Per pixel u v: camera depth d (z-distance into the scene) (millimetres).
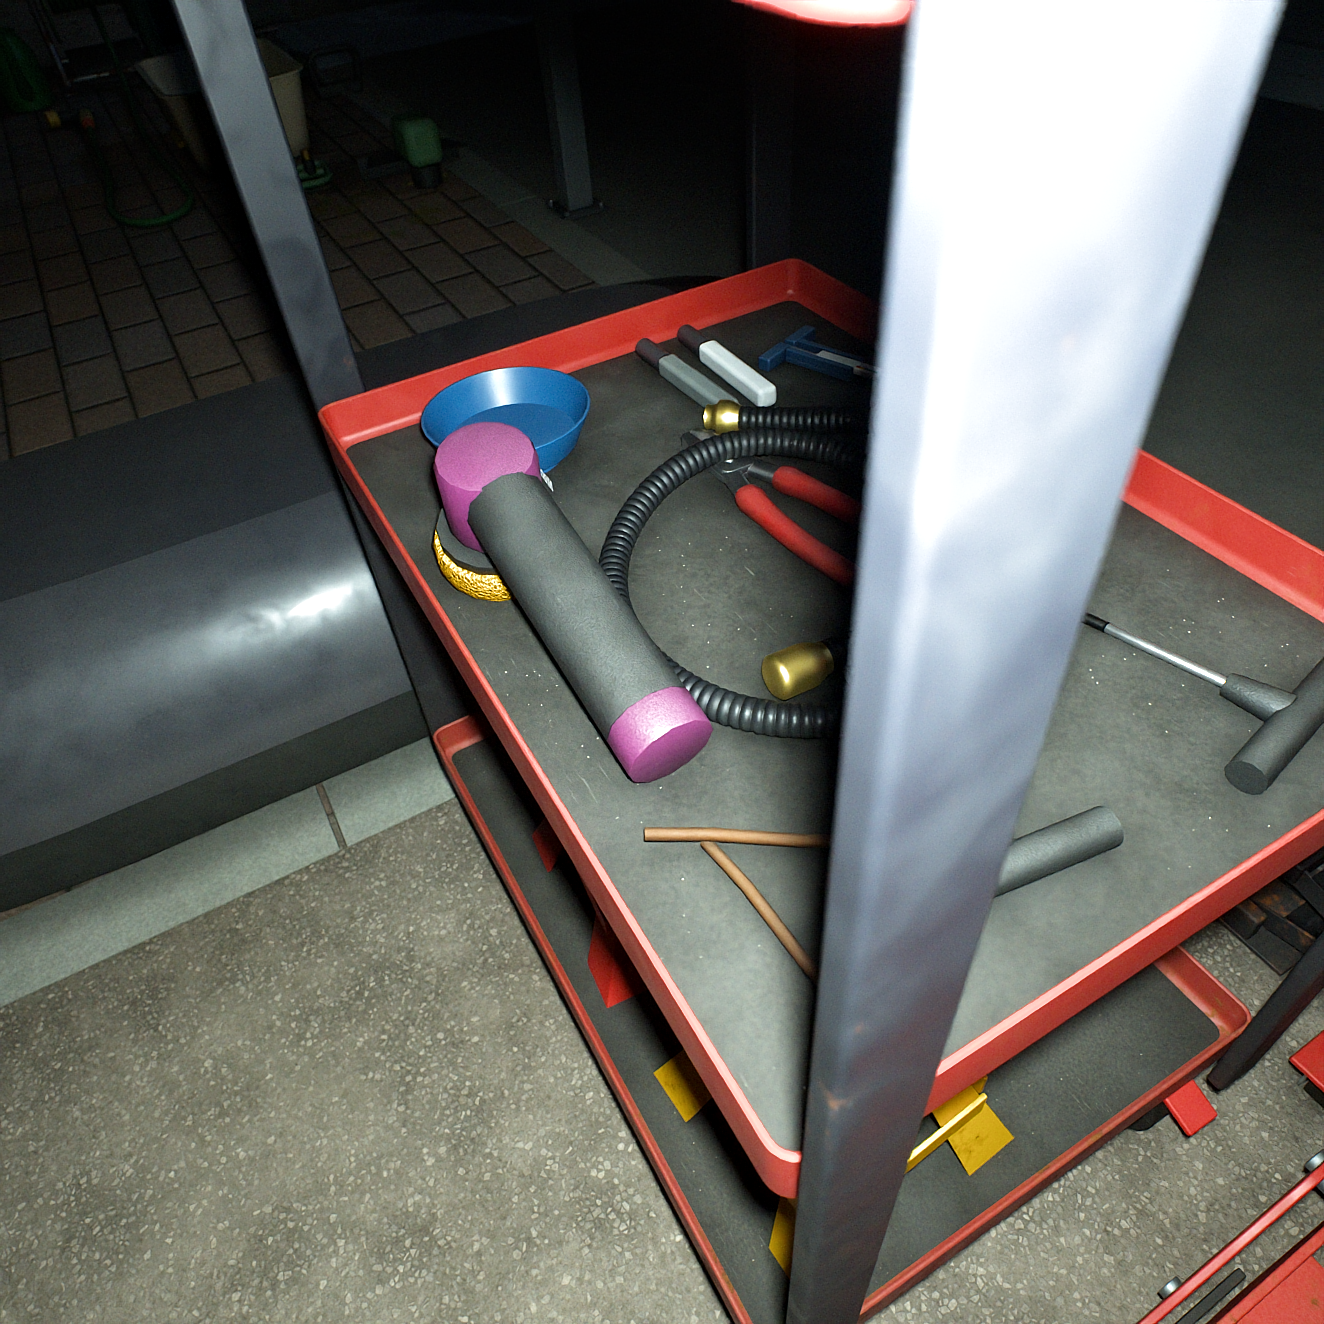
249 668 864
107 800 852
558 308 1147
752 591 533
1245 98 93
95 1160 789
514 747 443
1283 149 2157
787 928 383
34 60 3088
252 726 883
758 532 569
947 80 81
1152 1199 717
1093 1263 691
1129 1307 671
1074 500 120
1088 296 98
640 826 427
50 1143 801
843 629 506
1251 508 1277
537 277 1948
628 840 422
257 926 933
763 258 760
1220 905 374
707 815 429
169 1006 880
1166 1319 665
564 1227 731
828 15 92
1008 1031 326
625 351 736
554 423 648
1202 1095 679
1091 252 95
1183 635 487
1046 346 100
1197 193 97
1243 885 373
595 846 421
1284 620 489
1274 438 1385
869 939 174
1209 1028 674
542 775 413
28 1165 790
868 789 146
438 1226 737
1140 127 88
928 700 132
